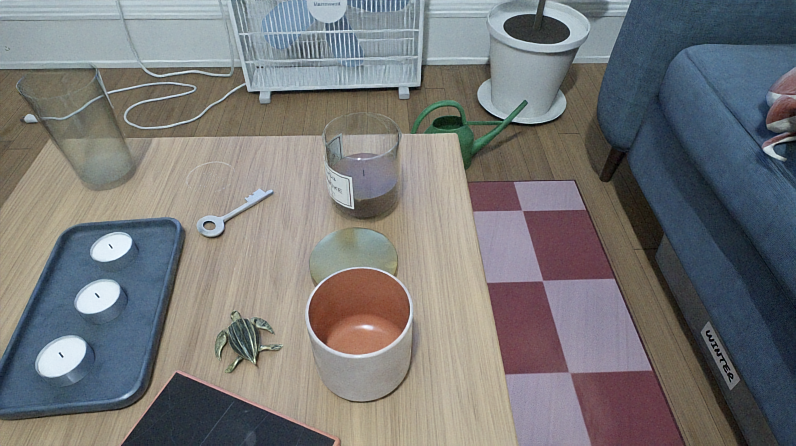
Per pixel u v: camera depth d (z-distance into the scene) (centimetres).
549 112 142.5
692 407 84.8
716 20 83.7
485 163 127.7
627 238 110.8
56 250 49.2
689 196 83.7
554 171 125.9
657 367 89.8
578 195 119.2
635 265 105.6
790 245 58.9
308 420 39.6
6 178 121.5
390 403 40.6
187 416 38.7
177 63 156.7
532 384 86.7
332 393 41.1
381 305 43.4
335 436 38.1
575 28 130.5
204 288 48.1
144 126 136.4
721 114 71.8
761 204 63.5
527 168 126.5
